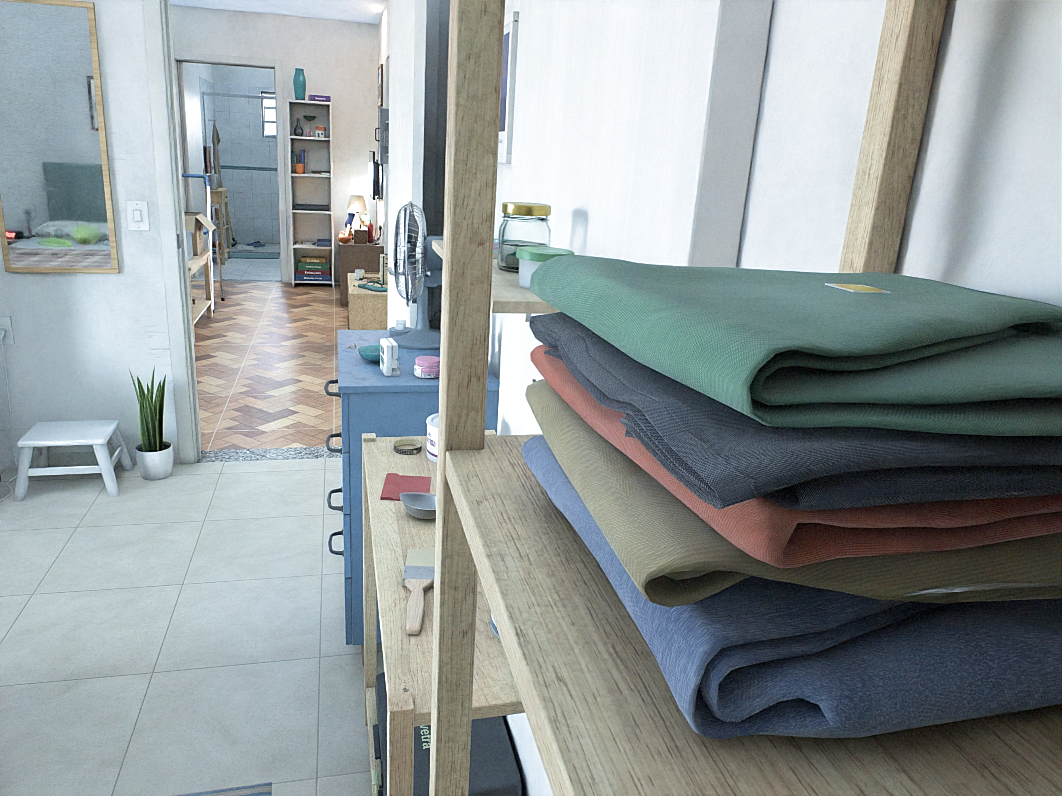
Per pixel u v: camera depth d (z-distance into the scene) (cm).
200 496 306.2
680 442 25.0
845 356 28.1
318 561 264.6
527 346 146.1
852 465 23.4
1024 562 28.2
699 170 76.1
